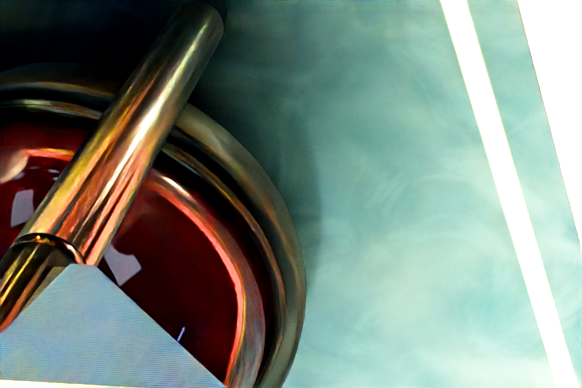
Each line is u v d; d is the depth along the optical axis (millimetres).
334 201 215
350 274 225
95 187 125
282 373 227
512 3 183
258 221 192
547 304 222
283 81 200
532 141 199
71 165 130
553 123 198
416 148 204
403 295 227
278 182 214
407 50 192
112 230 126
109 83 180
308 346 240
